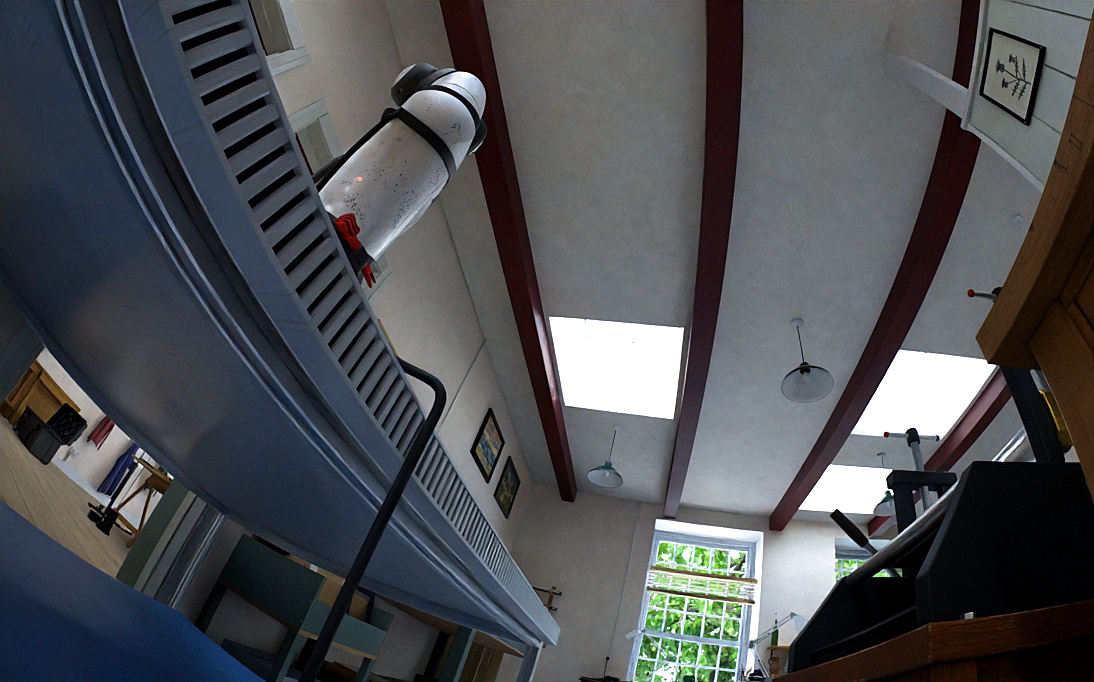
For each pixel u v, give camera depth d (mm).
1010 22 555
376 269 2293
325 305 215
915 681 246
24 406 2582
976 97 823
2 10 99
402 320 2574
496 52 2035
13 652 195
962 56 1215
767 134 1953
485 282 3256
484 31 1913
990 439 2789
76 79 103
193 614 1212
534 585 4376
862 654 352
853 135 1785
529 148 2403
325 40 1624
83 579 620
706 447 3967
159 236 165
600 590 4399
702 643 4100
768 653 3554
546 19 1852
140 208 153
